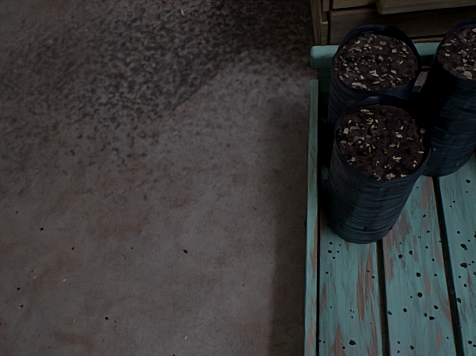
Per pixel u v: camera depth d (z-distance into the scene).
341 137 0.376
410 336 0.444
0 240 0.585
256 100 0.641
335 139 0.377
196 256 0.533
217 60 0.692
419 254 0.484
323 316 0.466
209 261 0.527
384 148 0.358
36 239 0.578
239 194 0.567
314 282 0.414
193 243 0.542
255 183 0.572
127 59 0.725
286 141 0.597
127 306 0.514
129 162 0.619
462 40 0.403
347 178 0.368
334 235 0.509
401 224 0.504
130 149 0.630
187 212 0.565
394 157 0.356
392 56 0.403
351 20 0.533
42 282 0.546
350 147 0.368
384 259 0.487
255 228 0.540
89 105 0.686
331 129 0.488
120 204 0.586
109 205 0.588
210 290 0.509
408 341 0.442
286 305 0.488
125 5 0.798
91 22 0.788
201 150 0.611
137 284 0.526
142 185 0.596
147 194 0.588
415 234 0.496
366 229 0.440
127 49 0.736
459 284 0.462
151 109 0.663
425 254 0.483
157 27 0.755
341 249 0.500
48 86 0.720
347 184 0.377
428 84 0.423
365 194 0.371
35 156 0.650
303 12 0.718
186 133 0.630
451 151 0.467
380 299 0.476
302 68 0.659
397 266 0.481
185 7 0.770
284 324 0.478
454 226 0.494
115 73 0.713
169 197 0.580
